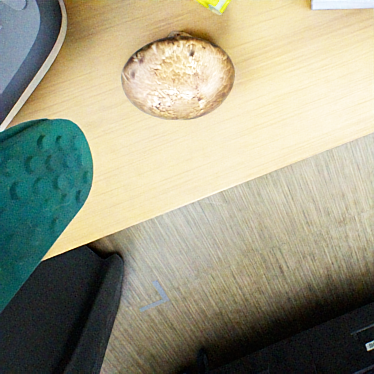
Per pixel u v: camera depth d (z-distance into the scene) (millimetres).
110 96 148
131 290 1103
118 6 137
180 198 171
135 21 140
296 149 174
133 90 117
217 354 1268
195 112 130
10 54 111
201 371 1170
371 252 1244
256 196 1075
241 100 160
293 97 165
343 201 1145
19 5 106
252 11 148
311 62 160
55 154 55
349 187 1130
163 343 1202
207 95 124
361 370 943
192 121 159
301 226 1146
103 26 139
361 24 159
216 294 1174
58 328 790
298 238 1161
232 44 151
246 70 156
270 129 168
